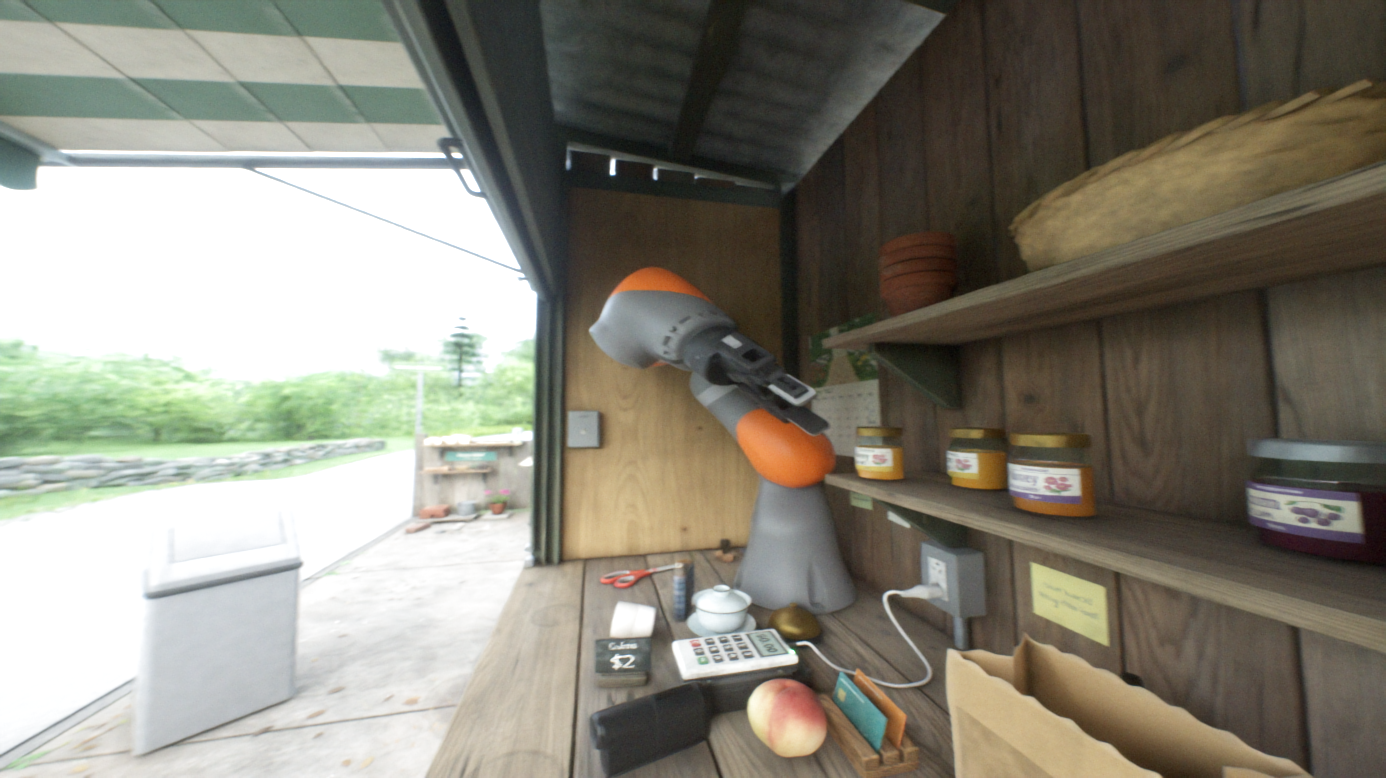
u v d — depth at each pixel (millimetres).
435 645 1902
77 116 822
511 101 473
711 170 1251
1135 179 319
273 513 1638
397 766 1251
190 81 777
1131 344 468
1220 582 261
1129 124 472
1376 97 251
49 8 628
